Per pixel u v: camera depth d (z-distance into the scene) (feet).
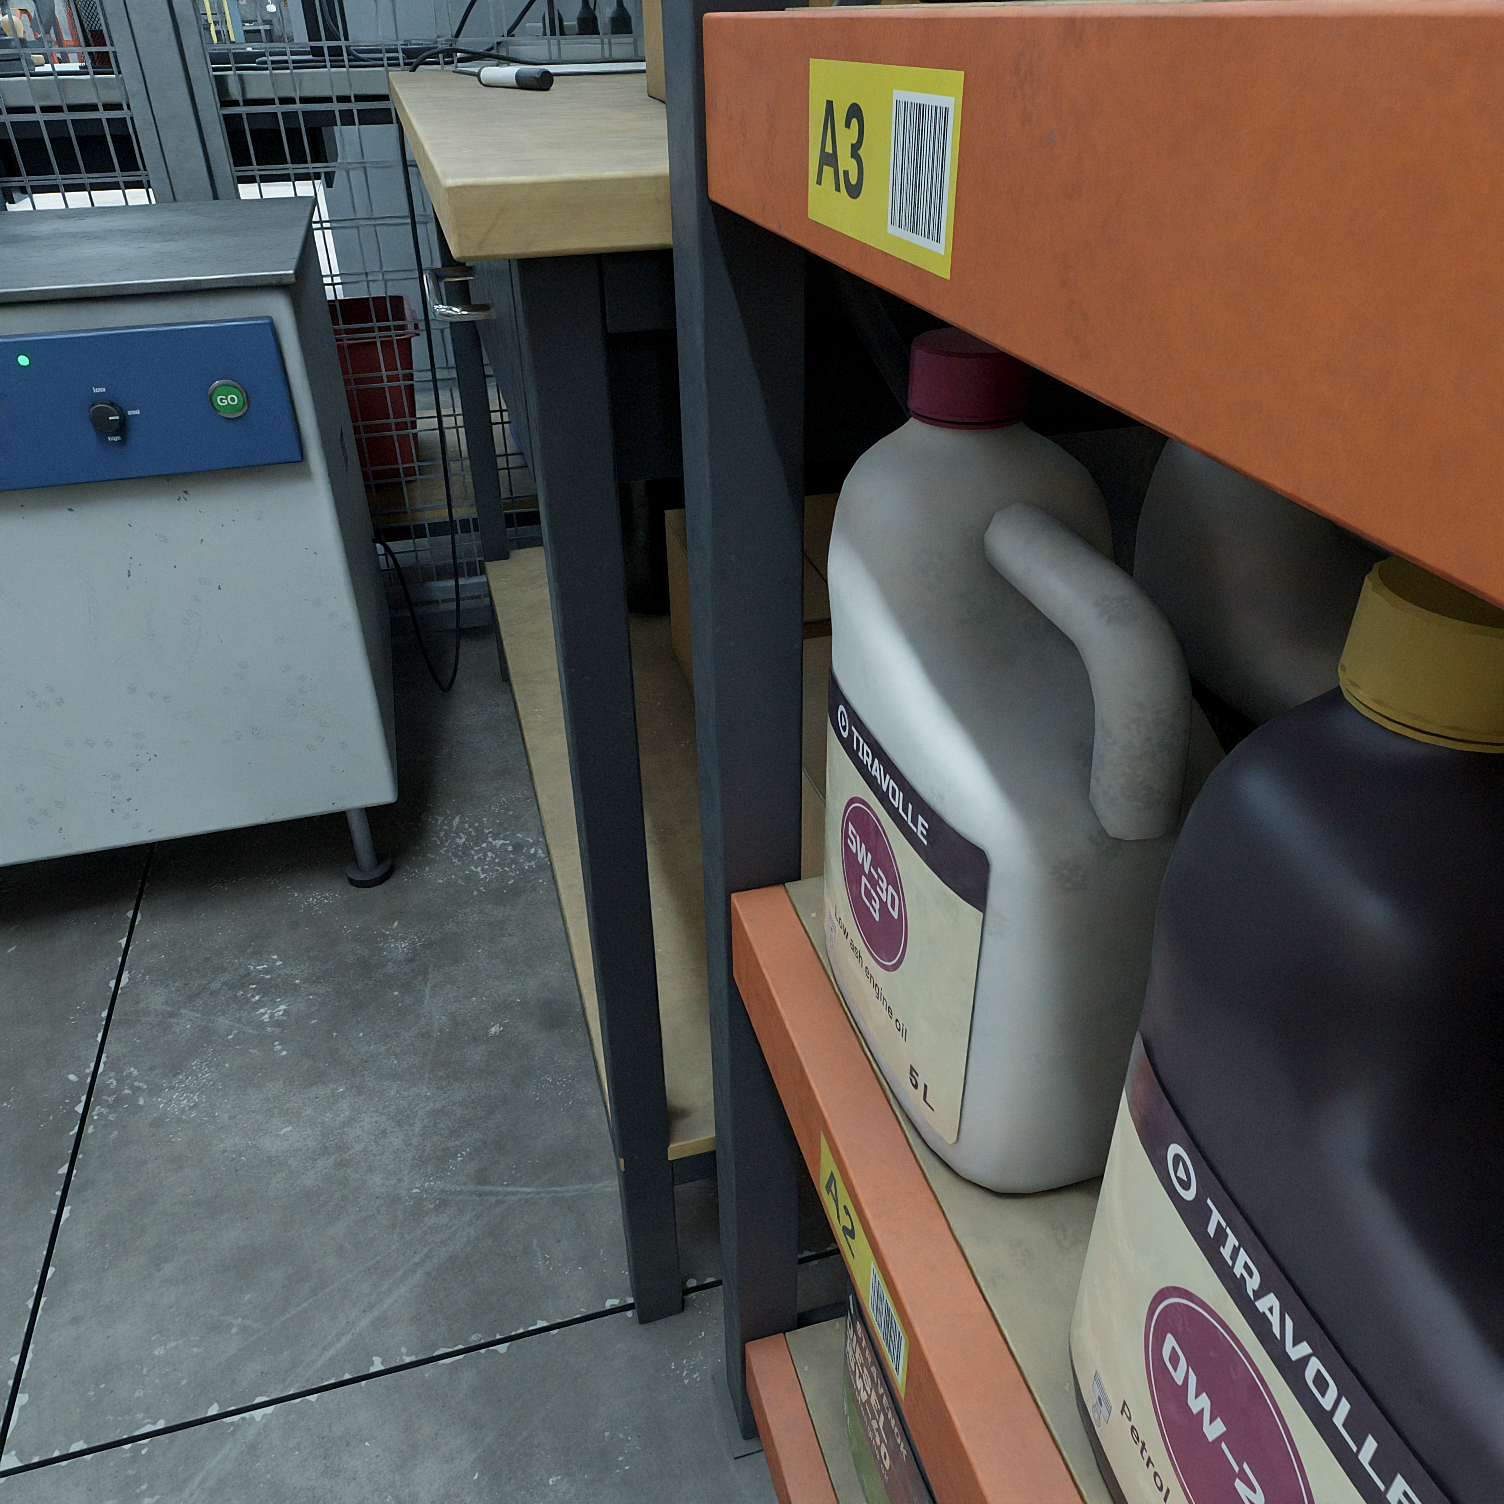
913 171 0.877
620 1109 2.840
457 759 5.861
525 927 4.771
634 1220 3.070
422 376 11.566
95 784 4.329
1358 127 0.474
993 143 0.758
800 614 1.812
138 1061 4.190
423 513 6.531
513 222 1.720
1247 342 0.557
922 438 1.439
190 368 3.650
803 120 1.090
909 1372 1.423
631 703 2.267
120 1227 3.613
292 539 4.068
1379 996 0.767
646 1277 3.209
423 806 5.516
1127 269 0.640
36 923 4.844
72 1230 3.607
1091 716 1.321
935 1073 1.484
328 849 5.243
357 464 5.554
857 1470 2.498
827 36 1.001
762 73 1.183
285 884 5.035
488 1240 3.553
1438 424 0.459
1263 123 0.524
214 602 4.106
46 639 4.015
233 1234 3.585
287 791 4.556
